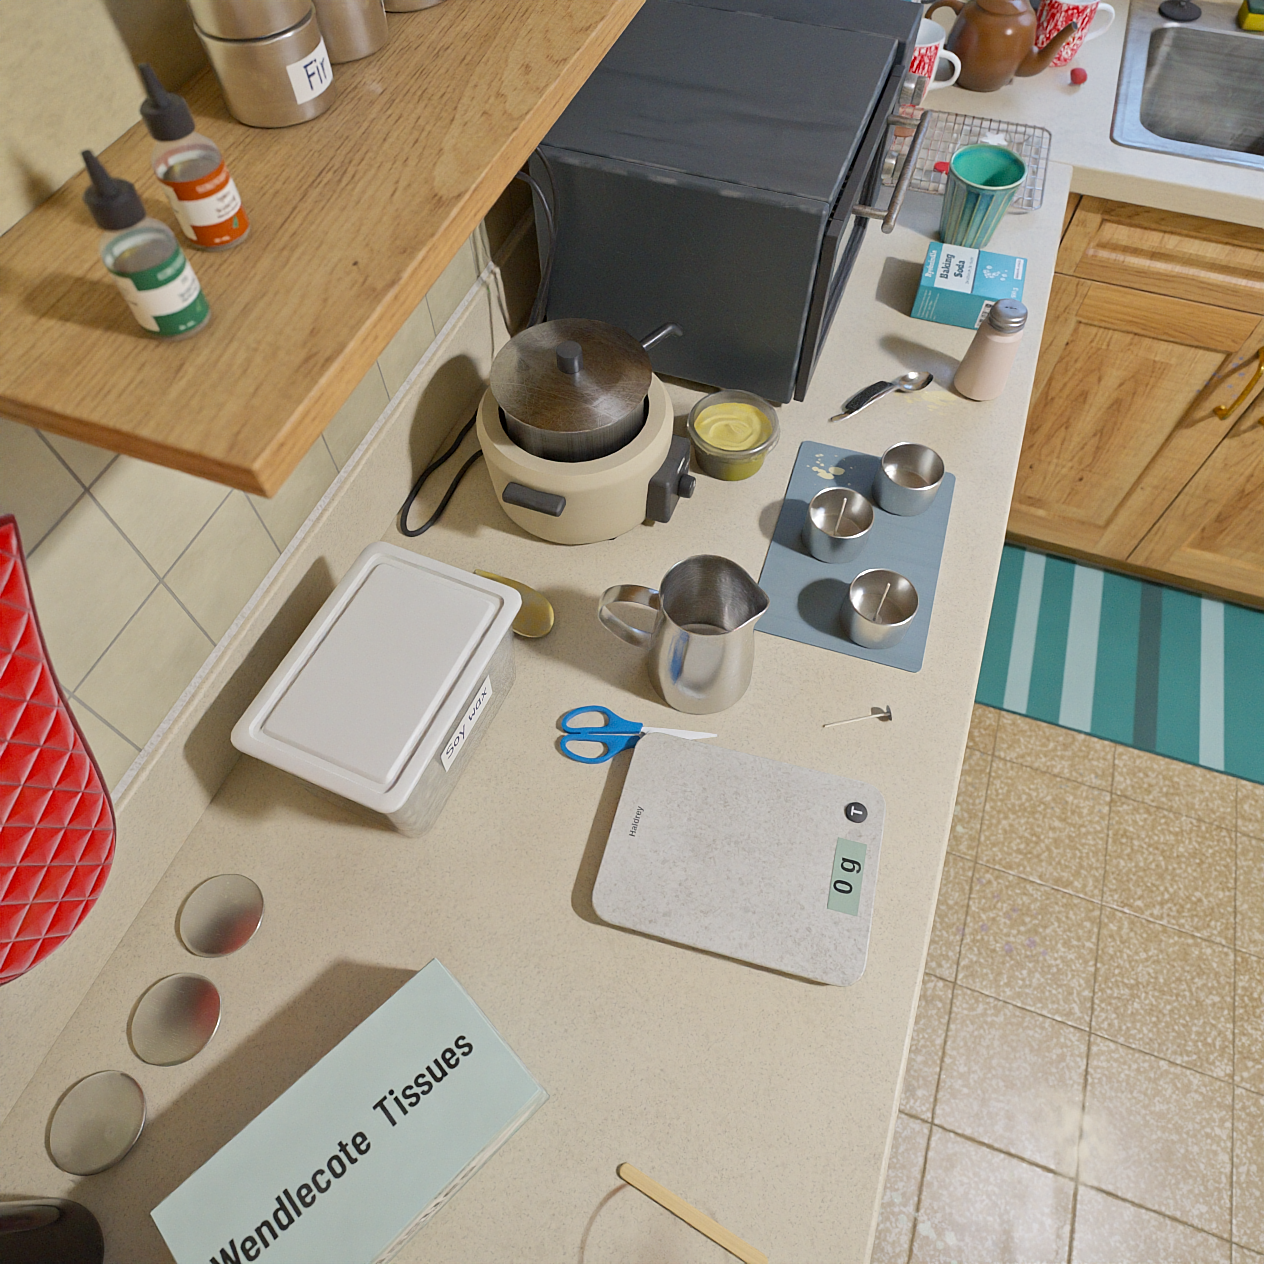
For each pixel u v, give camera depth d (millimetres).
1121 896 1603
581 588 870
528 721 795
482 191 487
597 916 704
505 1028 661
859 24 951
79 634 579
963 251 1065
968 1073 1454
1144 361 1476
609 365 804
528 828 742
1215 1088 1439
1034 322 1068
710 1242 591
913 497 883
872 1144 619
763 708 799
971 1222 1348
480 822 746
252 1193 540
